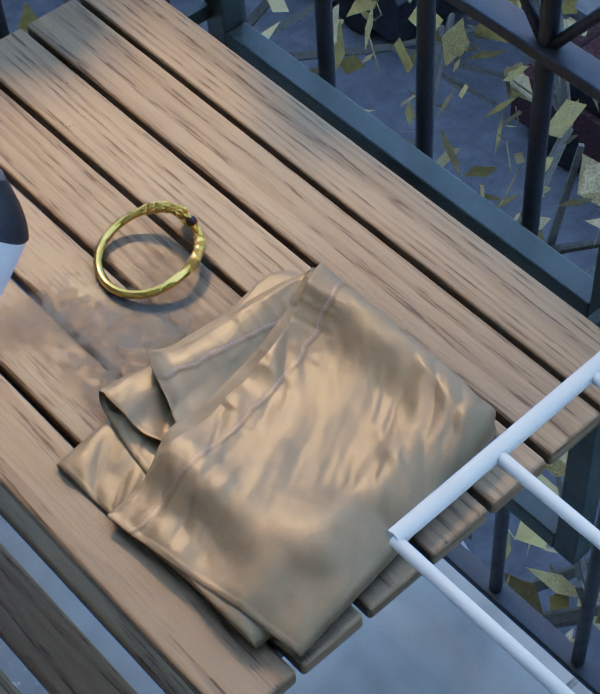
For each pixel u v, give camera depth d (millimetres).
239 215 1082
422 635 1680
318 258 1056
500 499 936
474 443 935
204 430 946
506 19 1037
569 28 995
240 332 987
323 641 876
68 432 969
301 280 1006
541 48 1018
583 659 1532
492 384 989
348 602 879
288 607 869
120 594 895
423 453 923
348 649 1670
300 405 960
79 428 969
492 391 985
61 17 1215
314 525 893
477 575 1607
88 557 911
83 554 912
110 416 961
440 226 1074
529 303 1030
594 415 973
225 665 867
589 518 1278
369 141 1179
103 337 1014
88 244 1067
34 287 1042
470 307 1035
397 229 1073
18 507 1264
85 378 993
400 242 1065
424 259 1055
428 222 1077
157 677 1169
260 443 941
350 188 1097
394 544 687
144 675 1652
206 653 872
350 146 1124
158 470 929
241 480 917
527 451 956
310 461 932
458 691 1639
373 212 1083
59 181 1103
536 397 982
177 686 1164
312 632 864
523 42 1024
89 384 990
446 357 1002
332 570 882
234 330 987
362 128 1187
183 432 940
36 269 1051
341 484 917
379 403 957
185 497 915
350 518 898
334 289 993
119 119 1143
